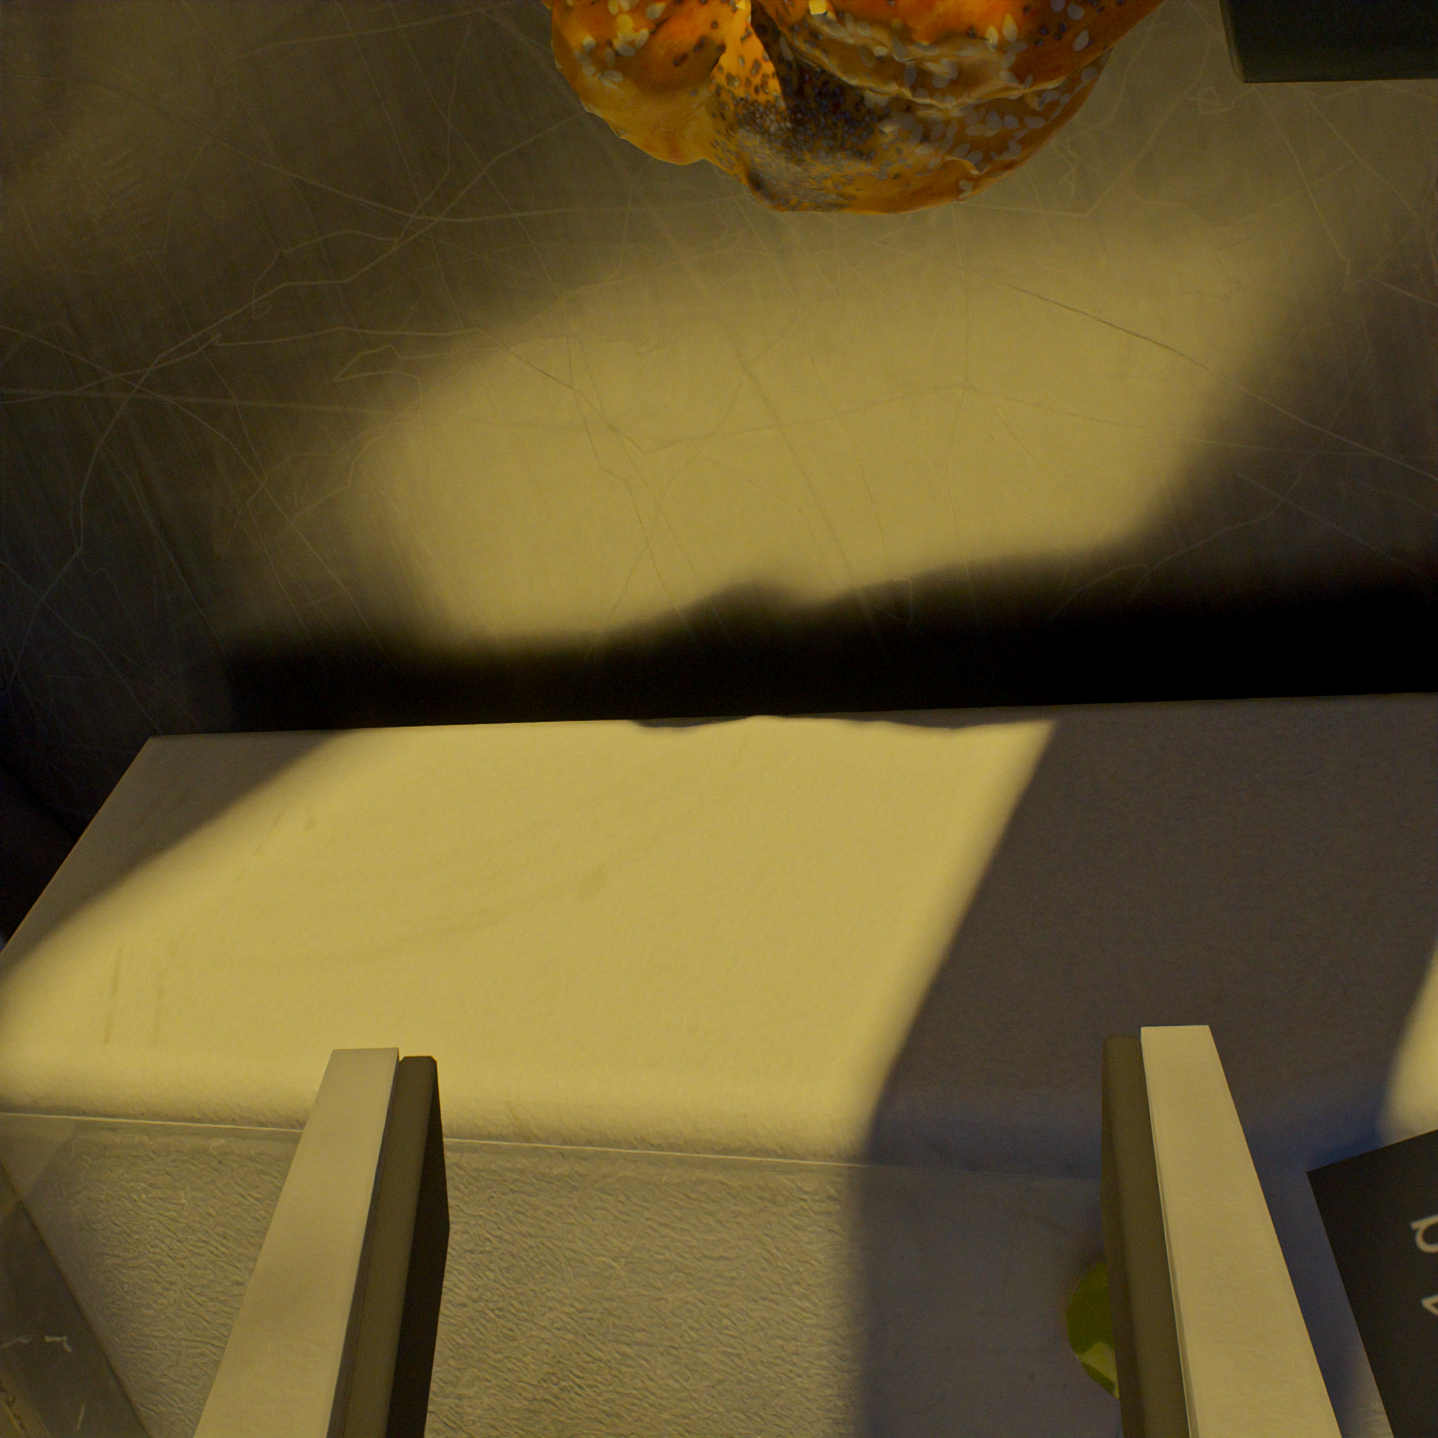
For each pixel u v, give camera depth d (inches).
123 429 18.68
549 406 16.96
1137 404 15.13
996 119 13.73
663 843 16.35
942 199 14.28
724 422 16.43
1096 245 14.77
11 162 17.93
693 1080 15.01
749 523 16.72
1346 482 14.81
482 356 17.00
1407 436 14.52
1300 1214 13.42
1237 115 14.06
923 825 15.53
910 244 15.26
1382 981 13.51
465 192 16.44
